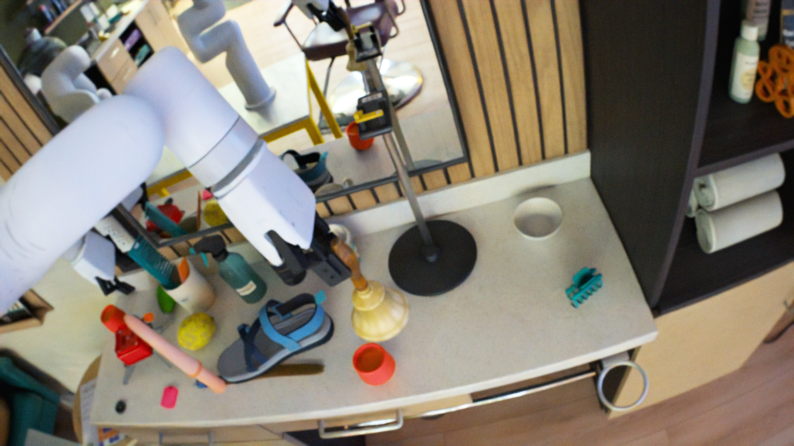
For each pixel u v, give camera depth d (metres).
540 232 0.893
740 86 0.517
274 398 0.836
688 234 0.778
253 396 0.850
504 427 1.401
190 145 0.405
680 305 0.703
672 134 0.498
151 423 0.867
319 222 0.531
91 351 1.497
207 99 0.404
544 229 0.894
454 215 0.994
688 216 0.801
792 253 0.655
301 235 0.462
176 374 0.935
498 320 0.809
